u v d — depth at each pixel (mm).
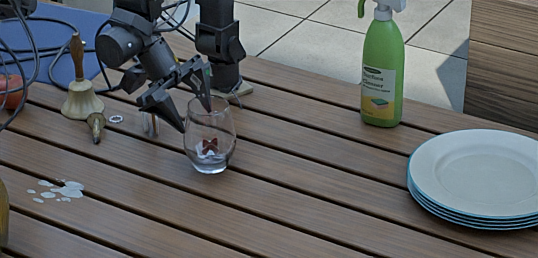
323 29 4203
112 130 2212
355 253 1862
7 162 2111
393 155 2105
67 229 1943
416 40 4116
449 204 1901
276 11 4340
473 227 1885
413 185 1951
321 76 2360
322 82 2339
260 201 1990
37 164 2101
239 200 1994
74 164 2099
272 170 2070
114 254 1872
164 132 2187
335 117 2222
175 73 2026
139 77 2073
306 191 2017
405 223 1931
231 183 2038
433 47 4068
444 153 2041
